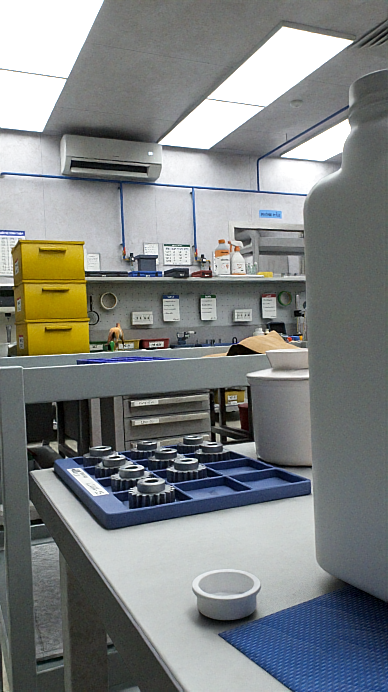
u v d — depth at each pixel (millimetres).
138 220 5958
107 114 5227
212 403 4201
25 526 598
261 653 221
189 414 2605
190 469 461
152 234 6021
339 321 259
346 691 196
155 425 2570
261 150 6435
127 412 2517
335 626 239
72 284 2430
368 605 256
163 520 385
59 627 743
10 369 591
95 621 522
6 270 5434
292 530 356
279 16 3734
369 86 243
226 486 453
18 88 4552
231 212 6392
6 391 589
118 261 5876
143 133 5746
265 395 525
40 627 745
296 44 4035
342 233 254
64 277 2413
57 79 4420
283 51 4126
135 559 320
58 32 3754
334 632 234
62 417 3764
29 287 2360
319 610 253
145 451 543
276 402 517
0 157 5410
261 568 301
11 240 5450
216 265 3388
